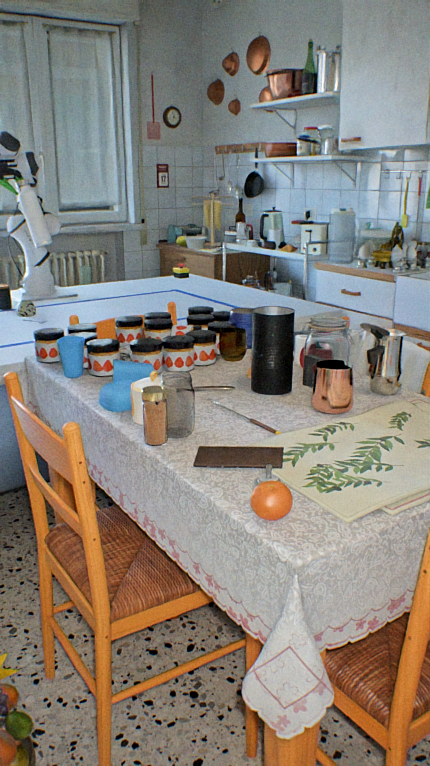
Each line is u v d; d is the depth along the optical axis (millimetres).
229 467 1095
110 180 4421
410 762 1372
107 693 1278
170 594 1294
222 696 1565
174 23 4260
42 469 2294
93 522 1146
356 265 2980
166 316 1906
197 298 3016
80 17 3963
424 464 1092
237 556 951
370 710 1006
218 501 986
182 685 1601
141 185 4429
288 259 4027
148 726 1477
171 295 3097
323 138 3273
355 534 892
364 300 2946
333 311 2725
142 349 1581
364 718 1035
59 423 1620
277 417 1335
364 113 2876
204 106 4527
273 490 920
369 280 2897
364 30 2783
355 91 2896
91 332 1720
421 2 2509
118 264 4623
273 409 1381
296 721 840
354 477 1045
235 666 1664
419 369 1661
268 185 4062
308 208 3767
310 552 848
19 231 2956
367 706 1011
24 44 3843
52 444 1146
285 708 842
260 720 1492
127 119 4312
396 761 980
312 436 1205
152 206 4534
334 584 880
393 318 2794
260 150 4041
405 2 2573
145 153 4395
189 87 4450
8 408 2906
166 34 4250
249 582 935
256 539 896
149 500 1204
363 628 949
